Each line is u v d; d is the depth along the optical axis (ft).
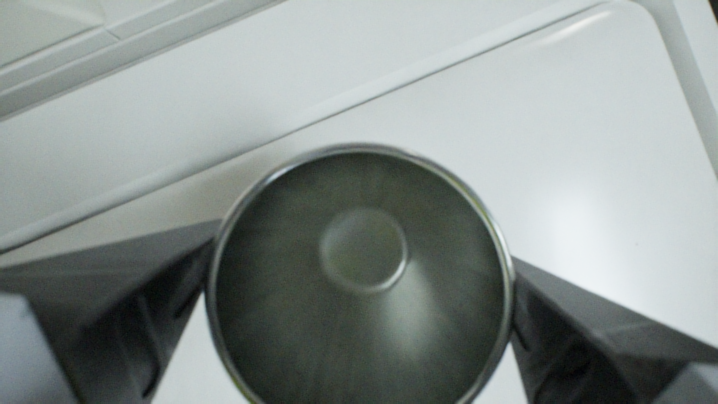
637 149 0.538
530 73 0.537
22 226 0.549
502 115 0.538
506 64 0.538
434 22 0.539
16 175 0.547
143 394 0.211
